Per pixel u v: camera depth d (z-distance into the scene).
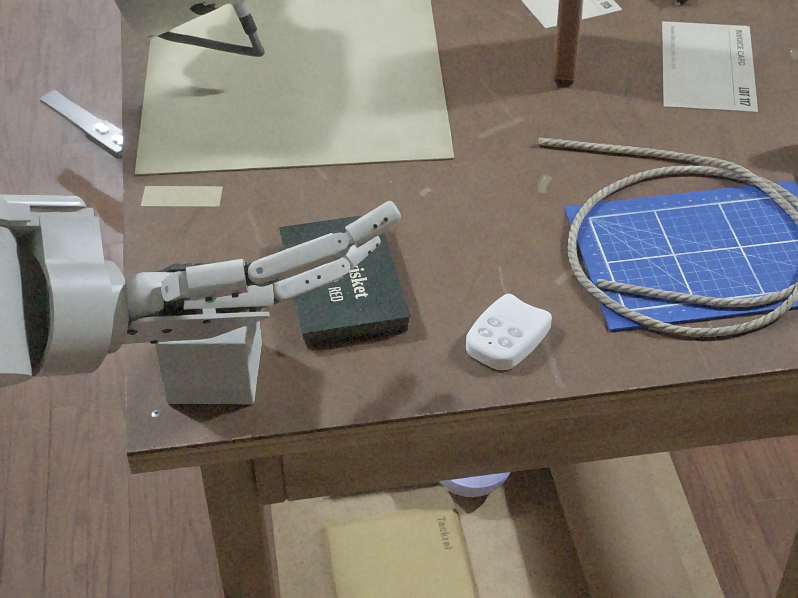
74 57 2.719
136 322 0.738
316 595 1.523
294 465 0.952
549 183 1.059
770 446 1.977
